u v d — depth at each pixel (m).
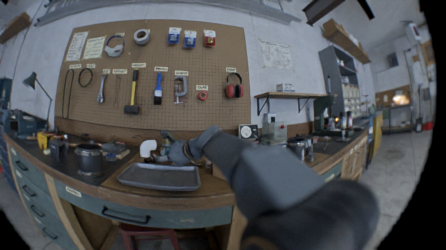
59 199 0.202
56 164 0.252
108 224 0.521
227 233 0.324
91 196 0.255
